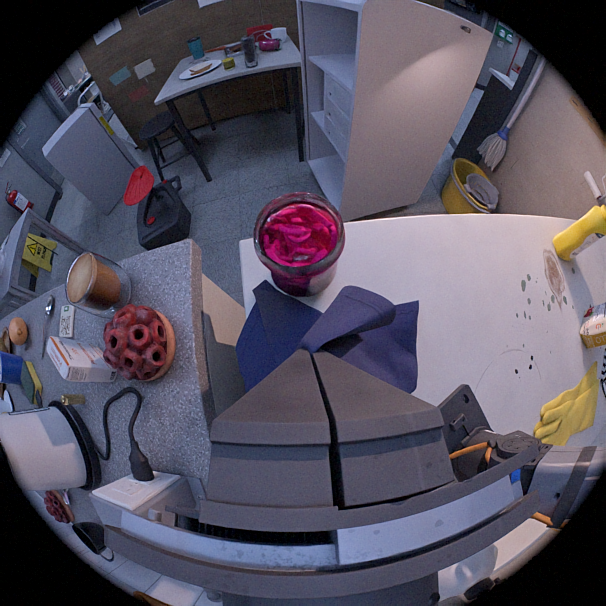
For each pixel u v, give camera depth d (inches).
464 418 9.48
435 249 12.35
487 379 10.57
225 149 59.58
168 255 12.86
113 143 42.80
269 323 11.09
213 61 30.23
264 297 11.24
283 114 62.61
